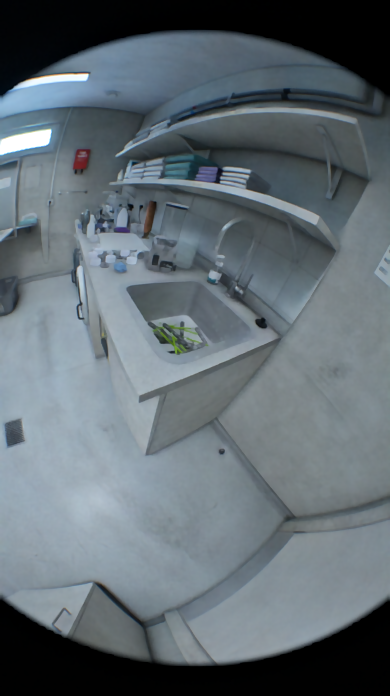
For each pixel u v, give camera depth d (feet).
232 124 1.064
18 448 2.291
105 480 2.734
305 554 1.309
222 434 4.213
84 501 2.253
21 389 3.193
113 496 2.557
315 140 0.732
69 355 4.443
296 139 0.896
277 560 1.559
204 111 1.724
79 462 2.777
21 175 2.466
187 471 3.395
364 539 0.727
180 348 2.347
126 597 0.885
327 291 1.788
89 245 2.885
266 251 2.259
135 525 2.258
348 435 1.802
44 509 1.729
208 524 2.601
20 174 2.397
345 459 1.825
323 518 1.949
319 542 1.384
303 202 1.592
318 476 2.227
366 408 1.580
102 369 4.536
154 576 1.476
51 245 5.720
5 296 3.932
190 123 1.245
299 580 0.783
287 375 2.538
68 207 5.014
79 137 2.742
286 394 2.611
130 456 3.278
